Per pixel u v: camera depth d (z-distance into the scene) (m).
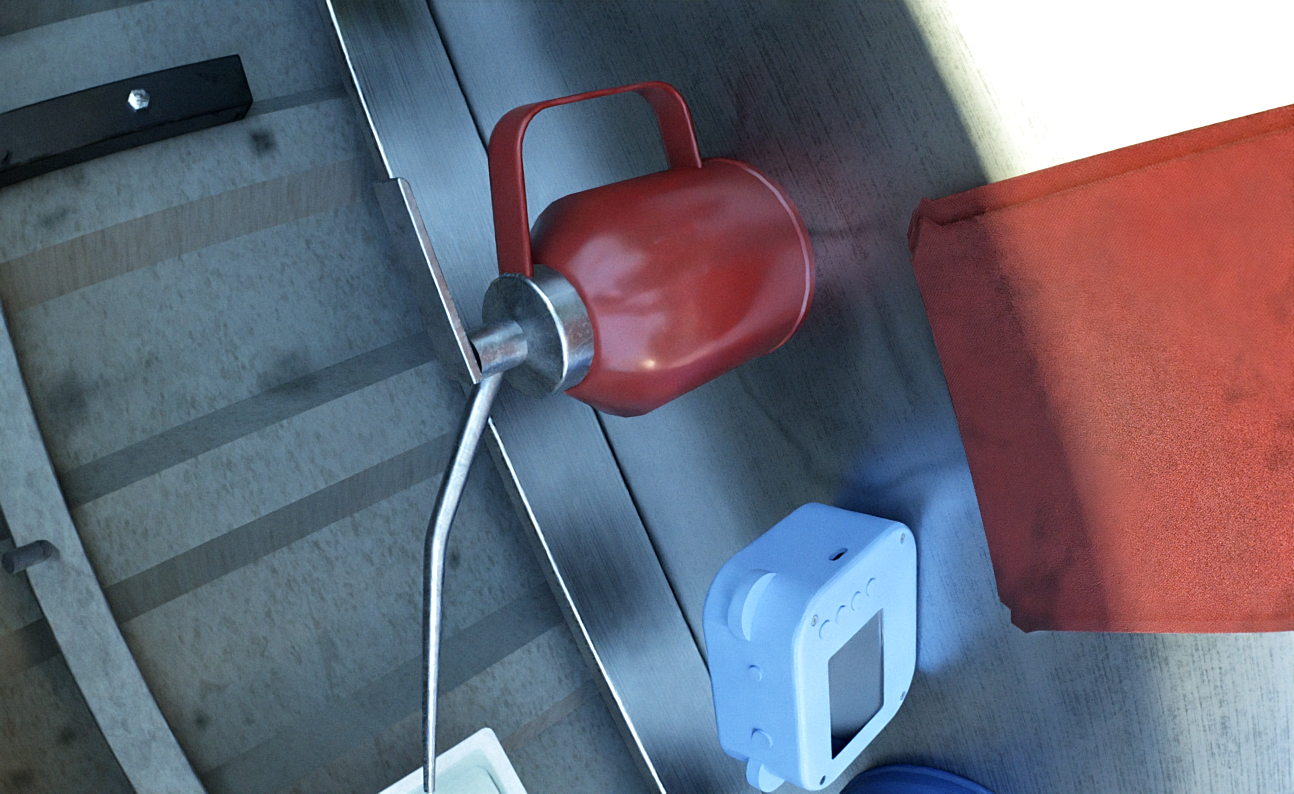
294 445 0.400
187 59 0.419
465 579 0.464
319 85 0.469
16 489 0.286
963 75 0.266
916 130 0.285
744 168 0.334
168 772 0.298
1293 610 0.217
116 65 0.391
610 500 0.443
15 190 0.329
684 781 0.431
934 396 0.315
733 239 0.304
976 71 0.262
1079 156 0.248
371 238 0.473
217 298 0.410
